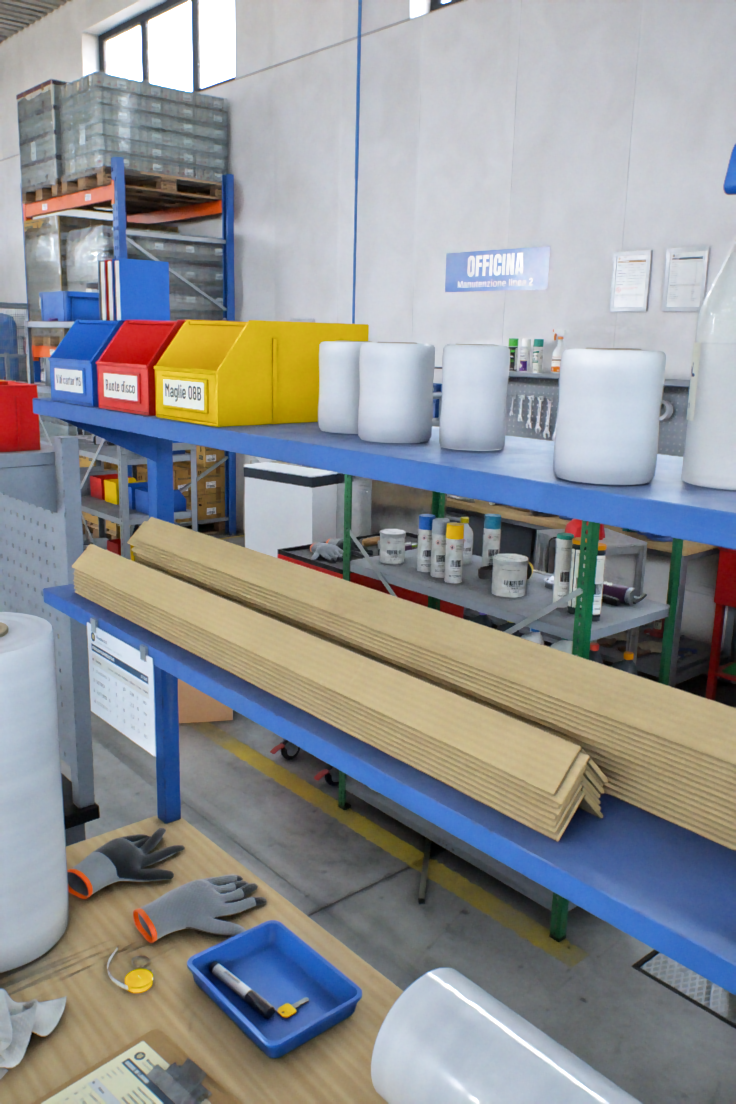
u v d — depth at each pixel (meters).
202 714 4.499
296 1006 1.331
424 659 1.073
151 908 1.487
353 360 1.027
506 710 0.984
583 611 2.677
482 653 1.015
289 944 1.445
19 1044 1.227
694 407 0.719
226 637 1.192
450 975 1.126
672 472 0.800
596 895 0.744
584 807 0.854
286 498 4.901
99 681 1.431
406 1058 1.048
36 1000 1.282
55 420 8.752
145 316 4.856
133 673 1.335
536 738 0.848
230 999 1.346
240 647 1.170
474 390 0.900
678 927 0.696
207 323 1.226
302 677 1.074
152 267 4.831
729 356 0.688
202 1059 1.238
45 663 1.361
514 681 0.969
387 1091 1.068
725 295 0.688
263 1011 1.305
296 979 1.391
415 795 0.898
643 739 0.858
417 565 3.379
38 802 1.378
